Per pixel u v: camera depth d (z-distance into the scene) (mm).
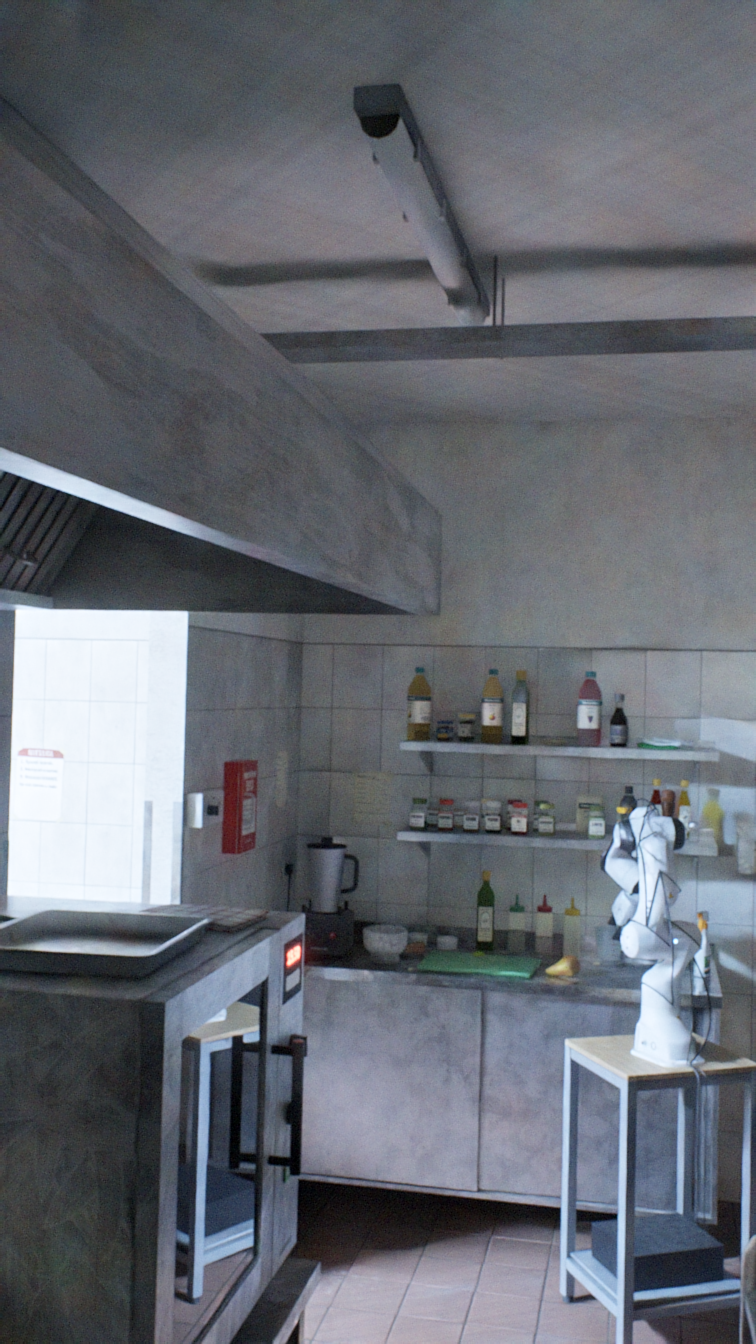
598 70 2165
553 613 4913
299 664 5078
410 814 4740
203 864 4032
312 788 5095
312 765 5097
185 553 2673
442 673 4997
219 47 2119
